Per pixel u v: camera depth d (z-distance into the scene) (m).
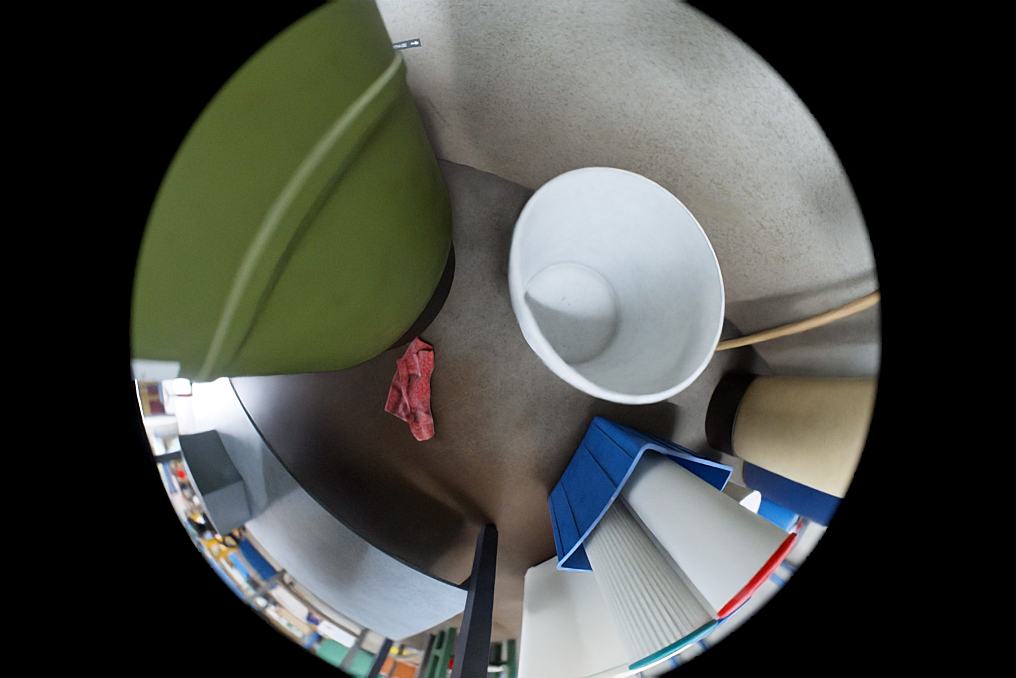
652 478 0.264
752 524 0.074
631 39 0.083
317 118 0.061
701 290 0.255
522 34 0.136
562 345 0.526
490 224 0.559
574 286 0.536
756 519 0.076
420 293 0.327
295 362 0.189
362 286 0.200
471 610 0.195
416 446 0.518
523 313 0.217
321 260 0.135
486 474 0.510
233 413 0.299
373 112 0.095
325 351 0.219
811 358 0.259
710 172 0.220
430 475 0.511
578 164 0.400
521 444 0.515
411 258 0.259
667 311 0.340
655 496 0.231
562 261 0.527
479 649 0.101
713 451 0.493
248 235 0.065
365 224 0.160
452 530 0.495
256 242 0.073
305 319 0.154
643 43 0.080
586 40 0.117
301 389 0.534
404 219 0.211
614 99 0.209
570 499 0.392
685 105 0.143
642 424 0.511
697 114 0.143
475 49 0.183
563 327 0.530
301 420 0.527
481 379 0.529
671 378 0.235
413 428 0.506
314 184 0.089
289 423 0.526
